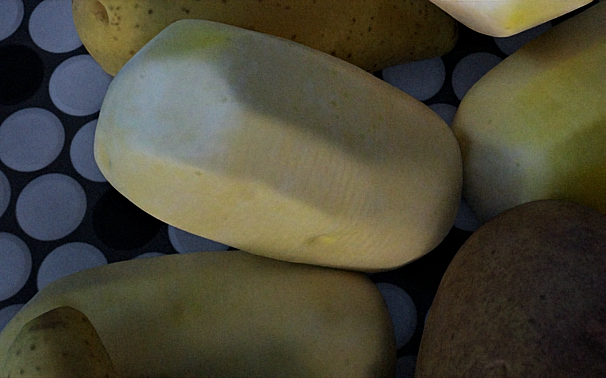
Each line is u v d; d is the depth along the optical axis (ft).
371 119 0.995
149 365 0.954
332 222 0.960
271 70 0.940
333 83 0.979
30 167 1.212
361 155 0.968
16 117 1.233
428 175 1.033
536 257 0.935
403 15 1.208
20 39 1.270
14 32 1.272
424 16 1.228
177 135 0.896
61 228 1.188
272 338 0.969
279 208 0.935
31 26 1.277
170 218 0.933
